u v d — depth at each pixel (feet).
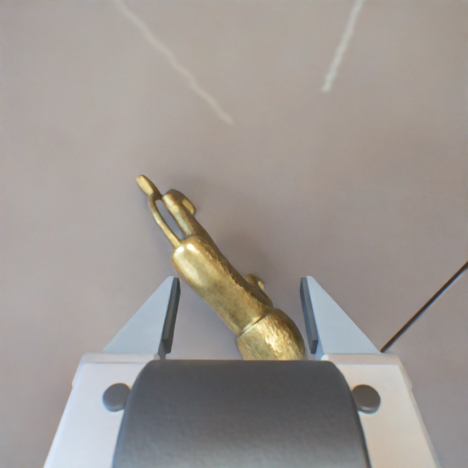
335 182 0.541
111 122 0.530
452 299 0.574
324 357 0.383
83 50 0.511
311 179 0.541
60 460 0.248
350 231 0.555
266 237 0.559
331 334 0.412
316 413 0.204
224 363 0.249
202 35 0.505
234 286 0.448
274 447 0.191
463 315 0.579
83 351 0.602
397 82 0.512
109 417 0.269
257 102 0.521
